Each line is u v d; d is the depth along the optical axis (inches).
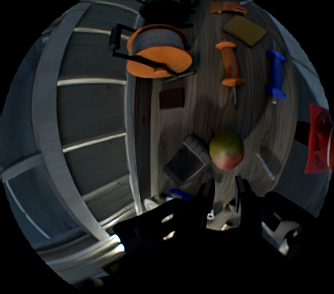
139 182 21.37
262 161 9.15
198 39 9.52
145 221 2.29
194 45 10.33
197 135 14.66
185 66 10.67
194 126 14.58
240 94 9.49
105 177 16.71
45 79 4.10
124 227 2.06
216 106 11.88
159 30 6.20
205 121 13.39
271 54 3.60
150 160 22.55
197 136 14.70
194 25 8.46
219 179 14.02
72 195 10.67
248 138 10.29
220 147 8.61
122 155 18.96
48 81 4.64
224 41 6.09
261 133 9.02
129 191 22.64
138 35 6.74
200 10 5.88
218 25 6.48
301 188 15.22
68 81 7.32
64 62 5.58
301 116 14.13
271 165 8.64
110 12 4.64
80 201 11.91
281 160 7.51
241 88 9.14
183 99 14.15
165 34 6.49
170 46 6.53
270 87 5.43
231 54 6.83
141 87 15.41
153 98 17.74
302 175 15.75
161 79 15.61
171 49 6.95
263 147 9.15
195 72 11.53
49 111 6.32
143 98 16.52
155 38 6.53
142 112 17.31
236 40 6.48
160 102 16.29
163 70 9.81
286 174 23.57
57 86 6.43
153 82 16.76
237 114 10.49
